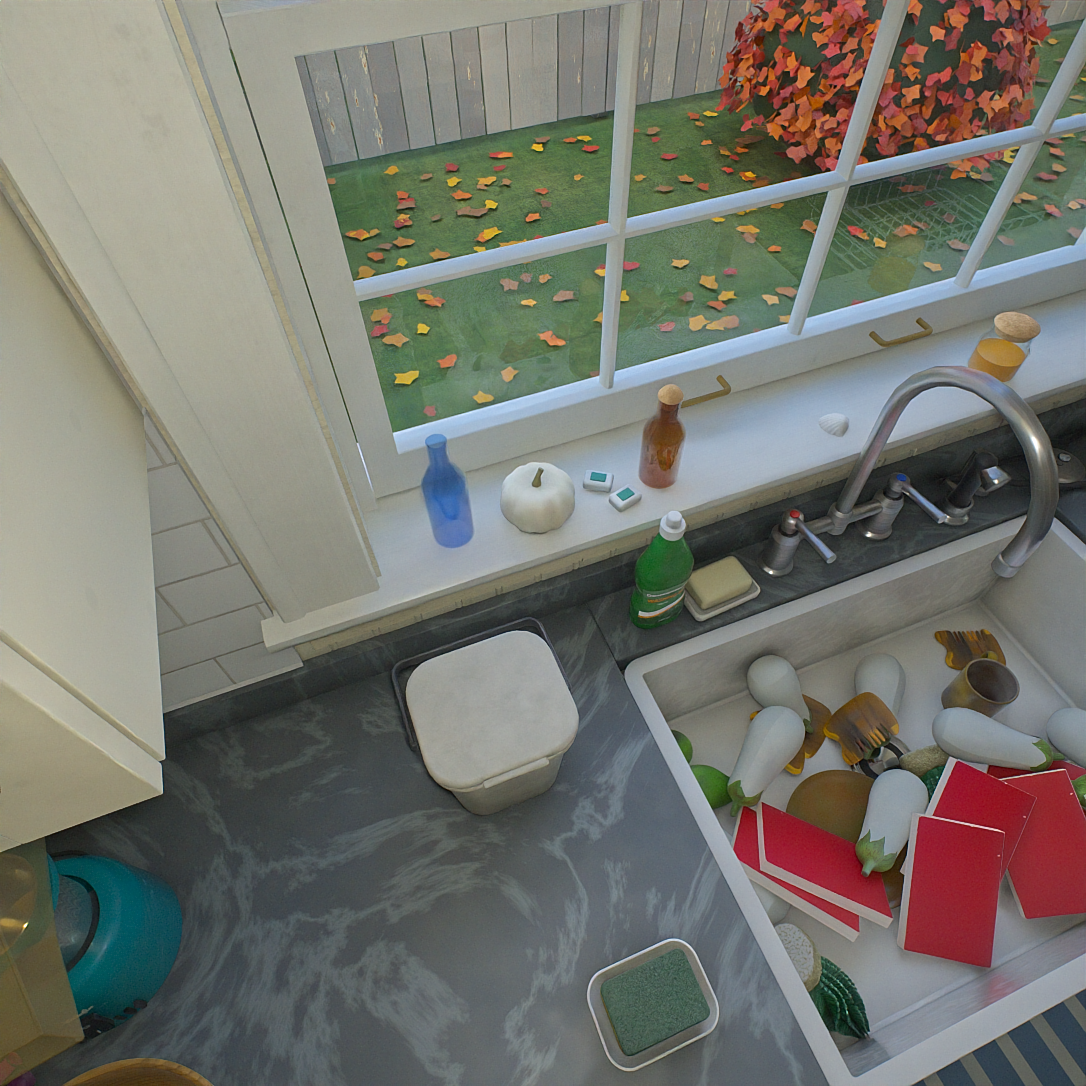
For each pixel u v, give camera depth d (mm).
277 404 588
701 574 1015
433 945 772
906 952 962
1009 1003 738
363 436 828
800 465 937
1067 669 1162
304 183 597
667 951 754
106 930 673
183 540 675
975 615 1278
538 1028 724
